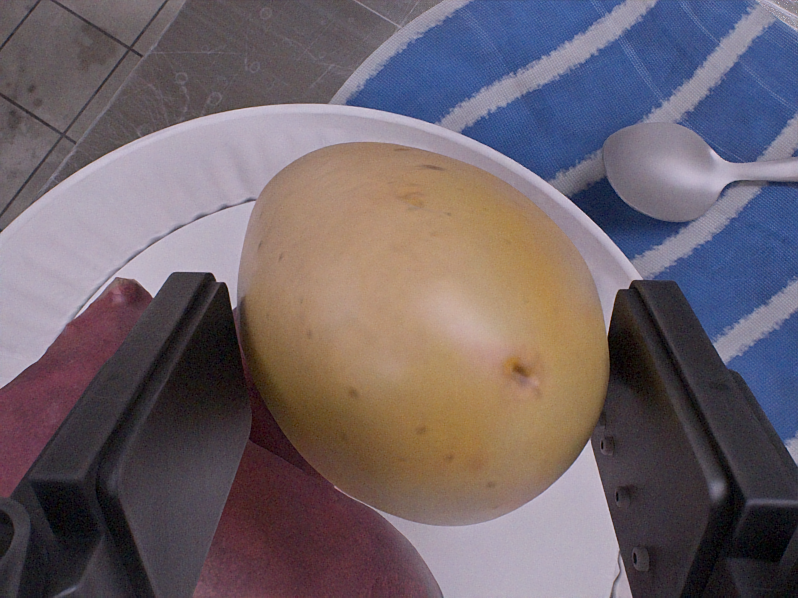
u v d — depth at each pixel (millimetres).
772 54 278
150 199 254
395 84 279
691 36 281
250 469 143
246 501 136
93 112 1161
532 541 243
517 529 244
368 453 69
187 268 265
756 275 263
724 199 269
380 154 92
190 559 81
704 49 279
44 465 60
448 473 68
